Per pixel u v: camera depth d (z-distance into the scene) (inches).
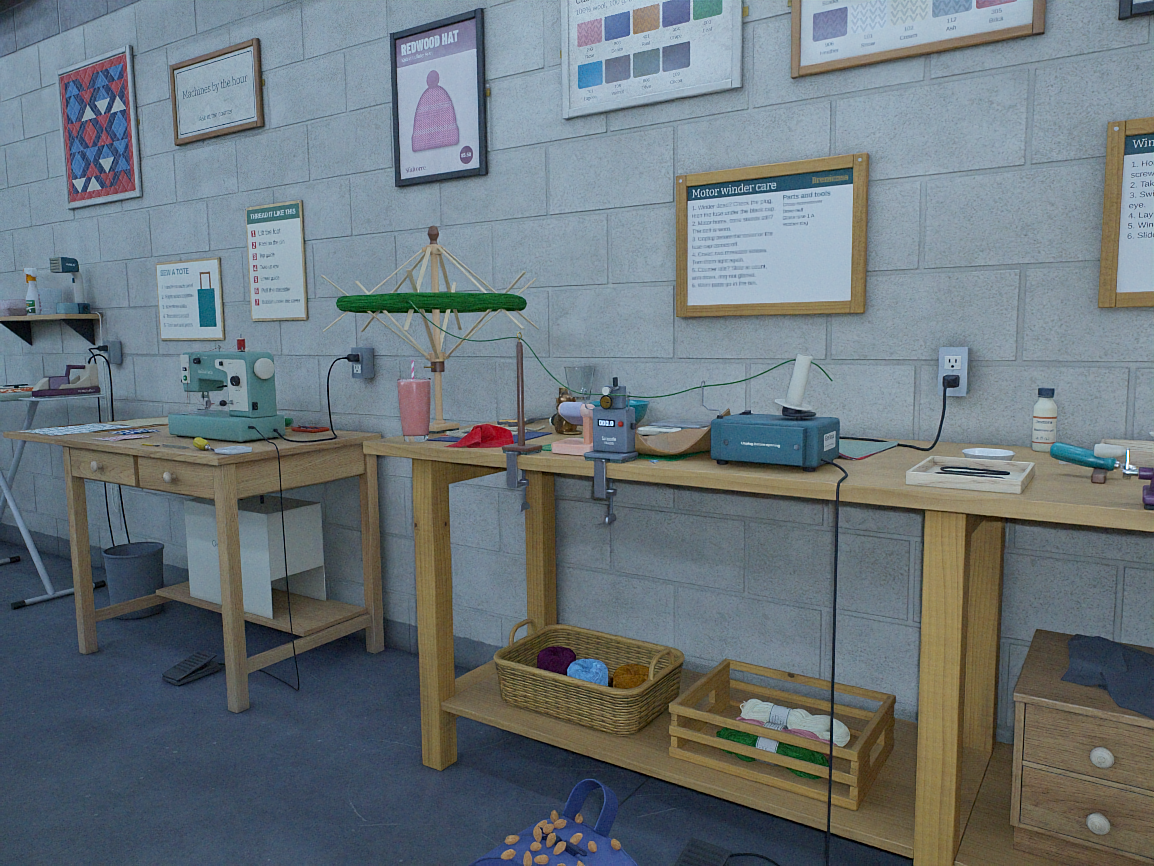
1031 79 68.75
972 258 72.39
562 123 93.66
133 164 139.69
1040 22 67.29
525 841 46.82
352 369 113.47
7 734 93.56
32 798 80.52
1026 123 69.24
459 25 99.60
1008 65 69.46
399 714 97.07
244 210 125.74
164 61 132.92
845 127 77.06
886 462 64.25
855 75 76.13
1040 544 71.73
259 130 122.03
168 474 99.01
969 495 51.69
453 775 83.59
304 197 118.20
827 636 82.83
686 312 86.72
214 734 92.87
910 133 74.09
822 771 64.96
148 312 142.47
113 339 149.40
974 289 72.52
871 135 75.89
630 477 64.90
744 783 68.08
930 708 57.44
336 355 117.92
